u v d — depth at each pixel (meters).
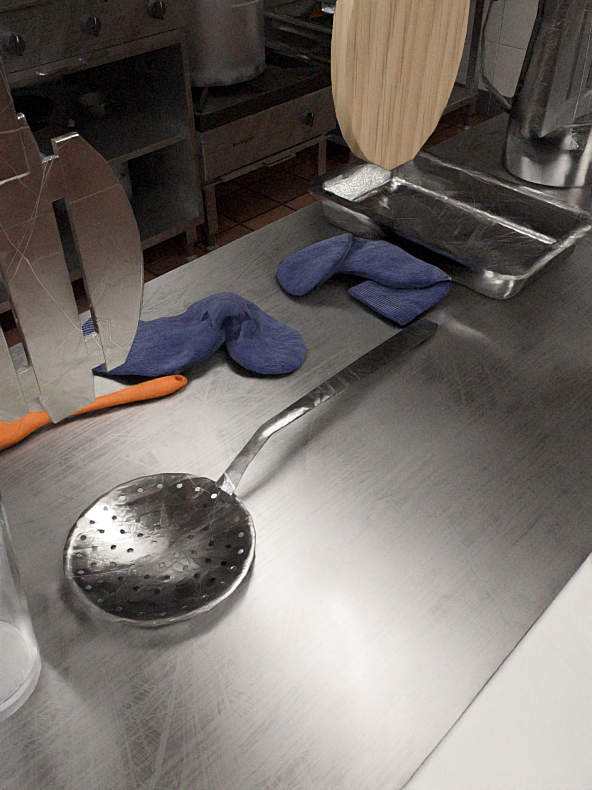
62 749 0.390
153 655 0.429
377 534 0.493
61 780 0.378
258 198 2.819
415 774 0.365
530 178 0.871
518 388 0.601
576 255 0.753
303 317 0.678
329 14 2.940
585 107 0.347
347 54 0.219
